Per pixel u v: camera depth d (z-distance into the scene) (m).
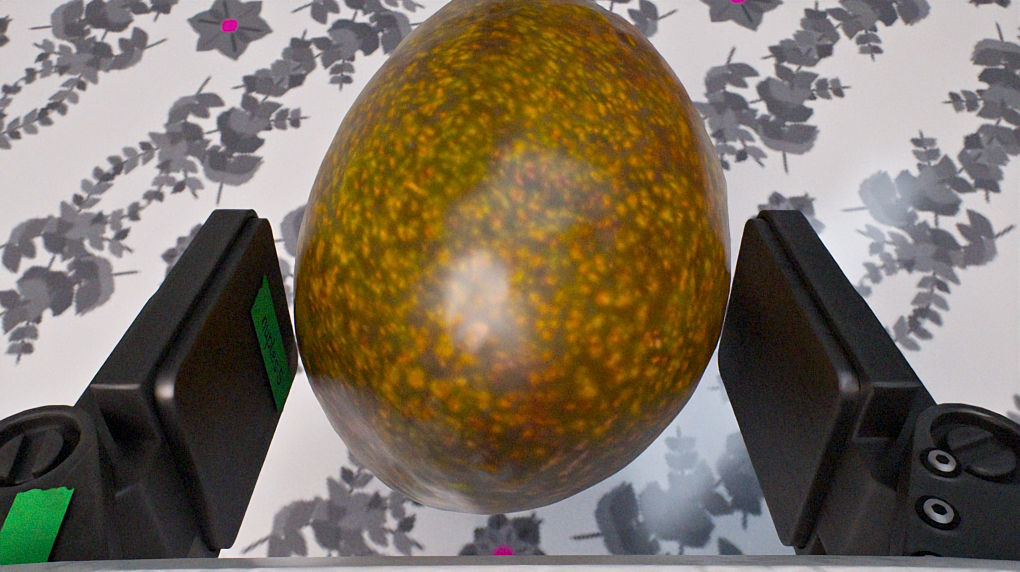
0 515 0.063
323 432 0.221
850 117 0.260
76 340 0.235
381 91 0.105
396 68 0.108
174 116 0.268
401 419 0.094
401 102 0.100
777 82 0.266
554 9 0.114
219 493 0.088
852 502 0.078
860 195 0.247
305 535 0.209
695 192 0.100
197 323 0.083
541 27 0.107
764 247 0.100
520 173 0.091
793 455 0.089
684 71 0.269
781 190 0.249
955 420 0.075
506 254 0.088
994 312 0.230
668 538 0.207
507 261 0.088
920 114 0.259
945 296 0.233
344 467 0.217
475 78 0.098
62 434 0.073
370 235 0.093
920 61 0.268
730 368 0.115
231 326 0.092
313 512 0.212
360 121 0.103
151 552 0.078
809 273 0.091
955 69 0.267
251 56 0.277
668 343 0.095
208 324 0.085
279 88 0.271
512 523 0.209
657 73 0.111
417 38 0.114
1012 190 0.247
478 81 0.097
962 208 0.245
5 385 0.229
